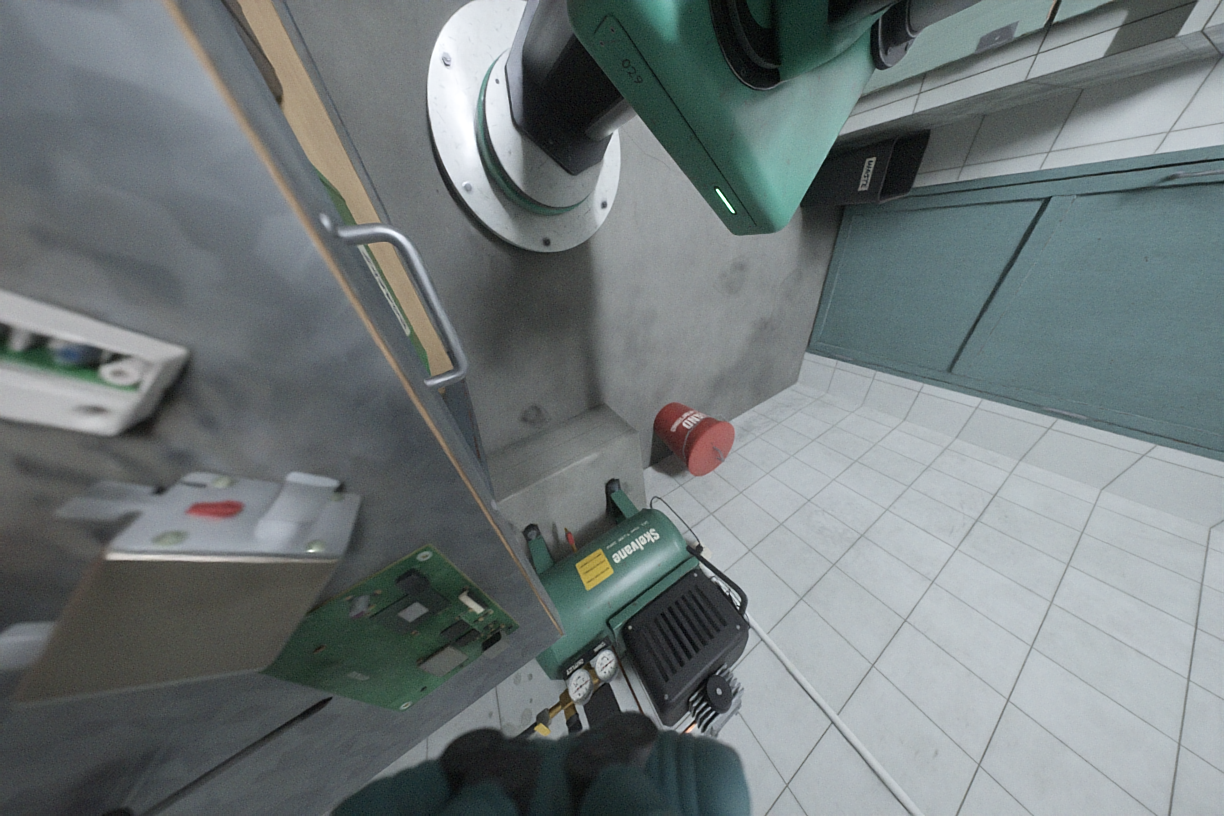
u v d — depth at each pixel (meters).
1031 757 0.639
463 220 0.715
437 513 0.133
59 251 0.061
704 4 0.189
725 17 0.199
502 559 0.167
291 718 0.139
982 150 1.056
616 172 0.804
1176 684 0.695
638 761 0.070
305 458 0.098
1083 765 0.622
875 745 0.683
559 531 1.002
